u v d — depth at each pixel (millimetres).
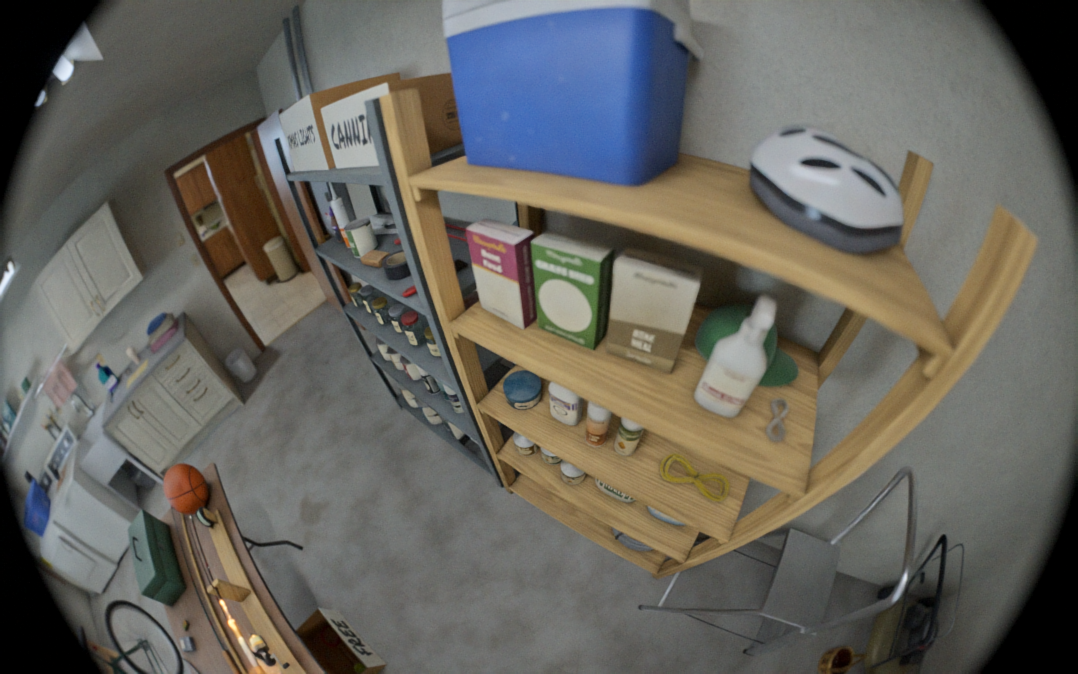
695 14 396
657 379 653
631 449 877
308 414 2119
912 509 311
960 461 402
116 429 996
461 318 829
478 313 839
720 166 542
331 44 942
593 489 1192
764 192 360
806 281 270
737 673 822
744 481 792
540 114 420
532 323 799
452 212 1221
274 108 1649
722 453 517
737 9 341
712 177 479
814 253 292
